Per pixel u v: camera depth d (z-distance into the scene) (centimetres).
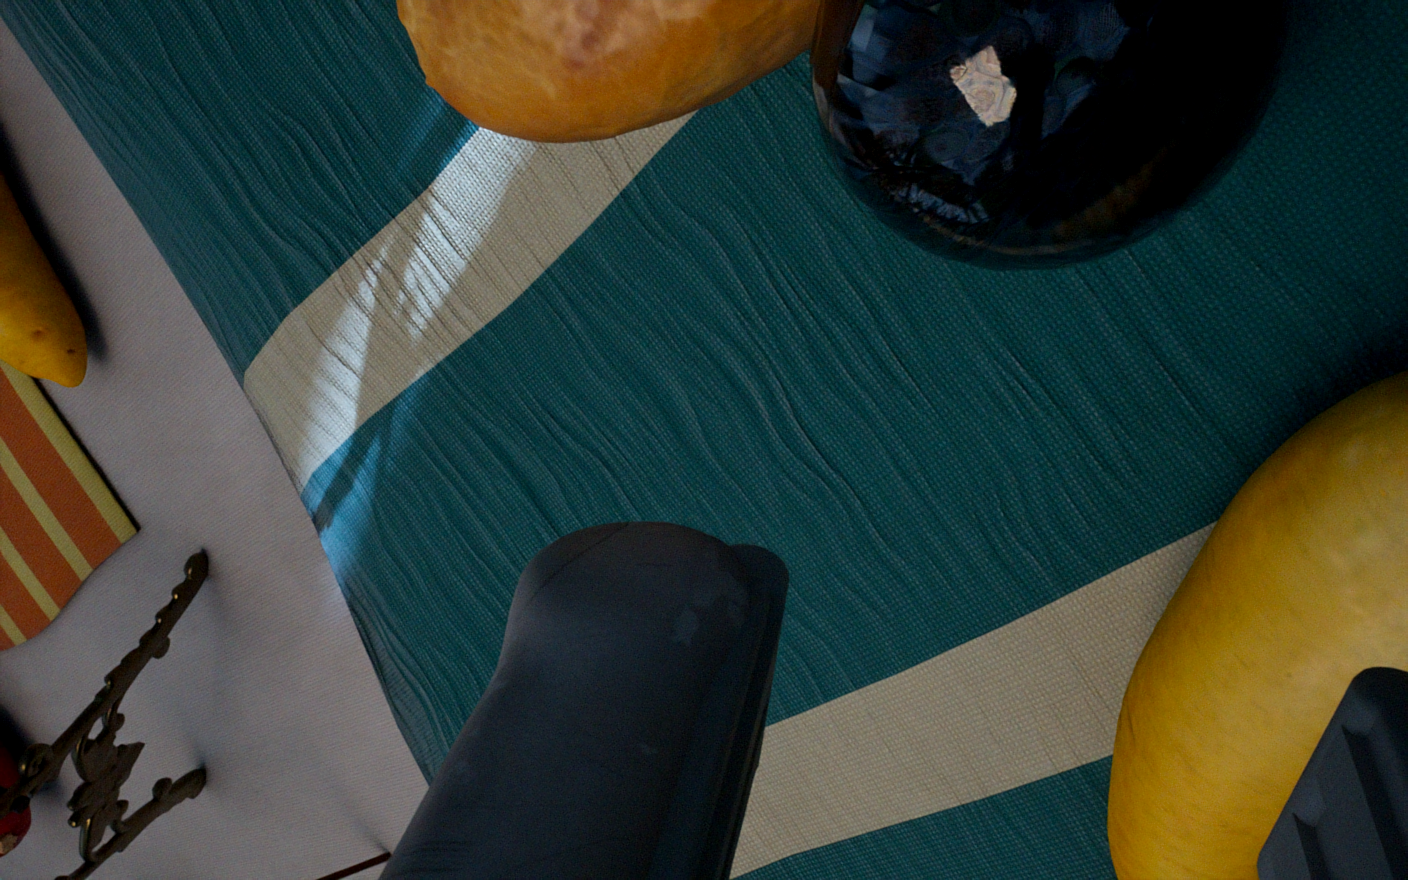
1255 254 20.5
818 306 25.7
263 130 31.2
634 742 5.2
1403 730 5.8
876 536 27.1
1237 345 21.2
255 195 32.0
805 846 32.0
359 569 36.3
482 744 5.3
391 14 29.0
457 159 29.5
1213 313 21.2
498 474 32.4
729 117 25.1
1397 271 19.4
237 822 52.5
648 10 17.3
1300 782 6.5
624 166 27.1
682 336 28.0
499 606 34.1
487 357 31.1
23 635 57.1
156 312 40.9
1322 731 18.2
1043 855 27.8
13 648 59.3
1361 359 20.2
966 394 24.5
